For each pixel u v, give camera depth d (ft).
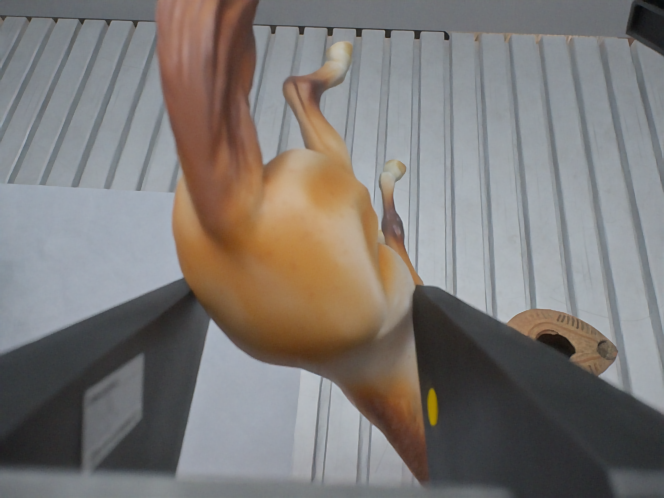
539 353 0.269
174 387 0.349
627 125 1.651
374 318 0.372
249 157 0.321
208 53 0.288
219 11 0.299
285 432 1.273
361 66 1.814
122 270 1.492
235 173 0.309
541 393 0.212
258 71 1.824
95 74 1.850
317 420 1.287
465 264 1.457
